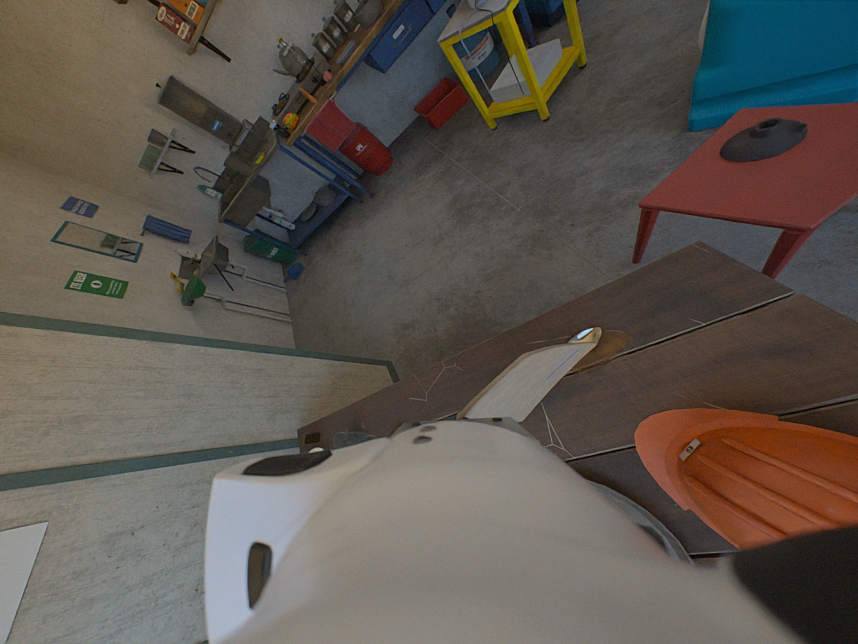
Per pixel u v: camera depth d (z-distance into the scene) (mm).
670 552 397
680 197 759
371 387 1522
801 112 663
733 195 693
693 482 346
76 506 601
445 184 2037
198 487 755
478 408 296
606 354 516
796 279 878
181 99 1887
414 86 2345
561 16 1824
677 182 774
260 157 2152
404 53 2141
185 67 1914
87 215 2157
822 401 359
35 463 604
